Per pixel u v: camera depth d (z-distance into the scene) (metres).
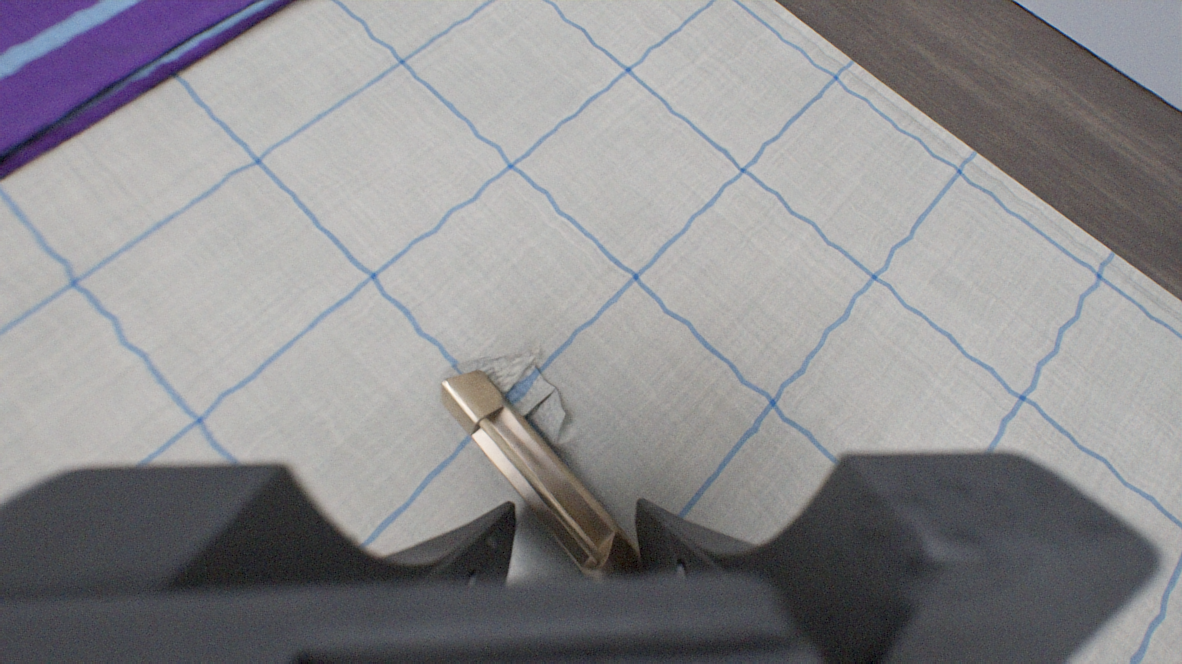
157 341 0.149
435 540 0.084
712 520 0.145
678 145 0.185
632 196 0.177
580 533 0.119
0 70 0.168
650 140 0.185
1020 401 0.164
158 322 0.151
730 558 0.062
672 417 0.154
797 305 0.169
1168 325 0.178
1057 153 0.200
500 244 0.167
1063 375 0.168
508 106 0.185
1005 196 0.190
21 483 0.135
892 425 0.159
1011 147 0.199
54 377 0.144
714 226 0.176
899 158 0.191
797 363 0.162
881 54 0.209
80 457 0.138
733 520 0.146
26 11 0.176
